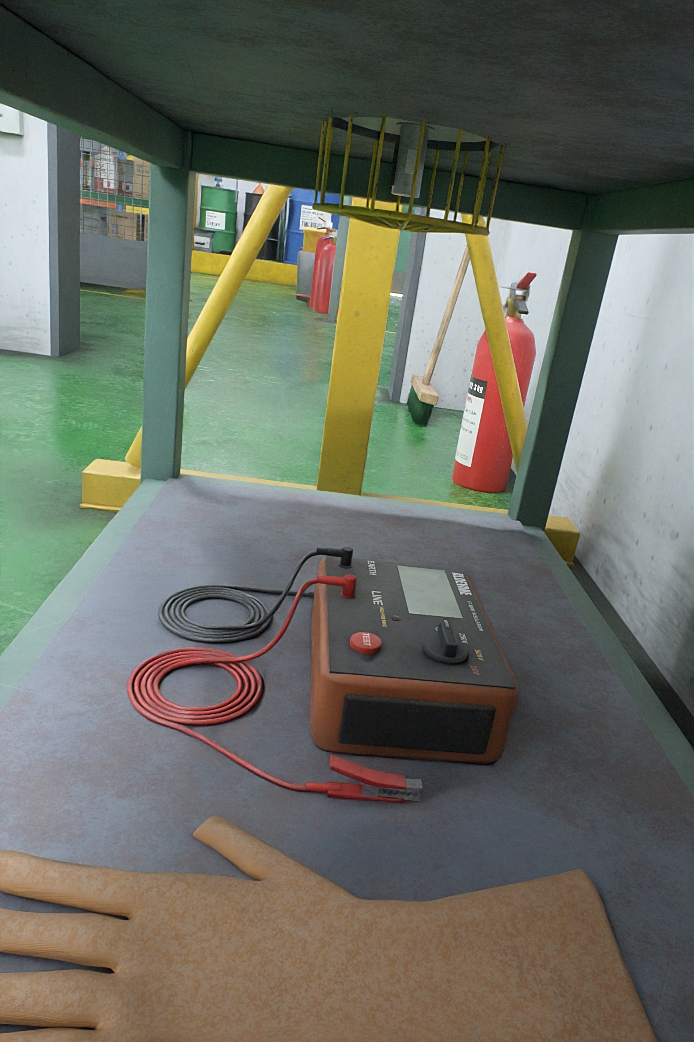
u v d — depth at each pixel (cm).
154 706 49.6
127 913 34.3
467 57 34.0
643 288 122.7
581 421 144.1
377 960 34.1
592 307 87.1
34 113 46.2
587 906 38.3
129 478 126.4
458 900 37.4
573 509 142.6
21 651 54.7
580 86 36.2
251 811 42.4
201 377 245.4
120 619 60.1
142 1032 29.2
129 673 53.3
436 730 47.2
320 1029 30.6
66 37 42.4
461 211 83.6
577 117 43.5
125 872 35.8
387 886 38.8
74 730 46.8
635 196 71.6
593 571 129.2
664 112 39.0
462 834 43.0
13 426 165.7
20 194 226.3
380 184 82.3
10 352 240.4
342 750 47.8
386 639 50.7
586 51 30.4
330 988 32.6
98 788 42.4
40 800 41.0
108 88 53.8
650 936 38.1
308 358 313.9
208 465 158.9
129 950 32.4
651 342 117.1
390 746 47.5
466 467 167.9
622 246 134.0
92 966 32.5
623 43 28.7
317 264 517.1
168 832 40.1
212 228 715.7
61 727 46.9
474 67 35.6
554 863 41.9
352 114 54.1
